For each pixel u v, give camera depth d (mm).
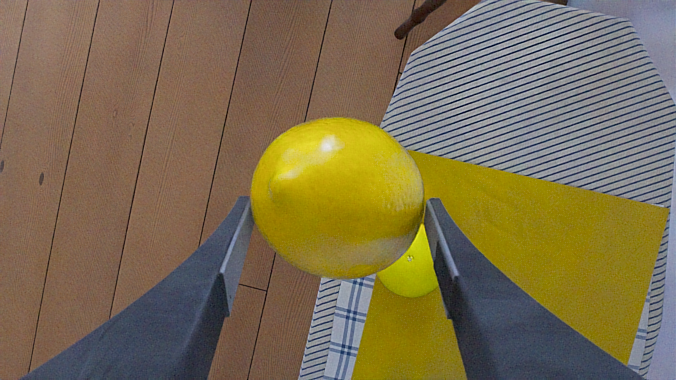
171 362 89
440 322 484
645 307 467
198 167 1383
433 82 479
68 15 1401
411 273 421
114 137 1403
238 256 135
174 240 1398
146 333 96
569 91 467
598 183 468
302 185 123
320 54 1337
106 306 1426
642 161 463
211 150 1377
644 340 469
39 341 1452
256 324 1385
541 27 467
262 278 1378
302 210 125
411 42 1312
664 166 461
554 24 466
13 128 1432
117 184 1408
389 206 133
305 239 128
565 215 470
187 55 1373
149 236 1405
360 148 132
